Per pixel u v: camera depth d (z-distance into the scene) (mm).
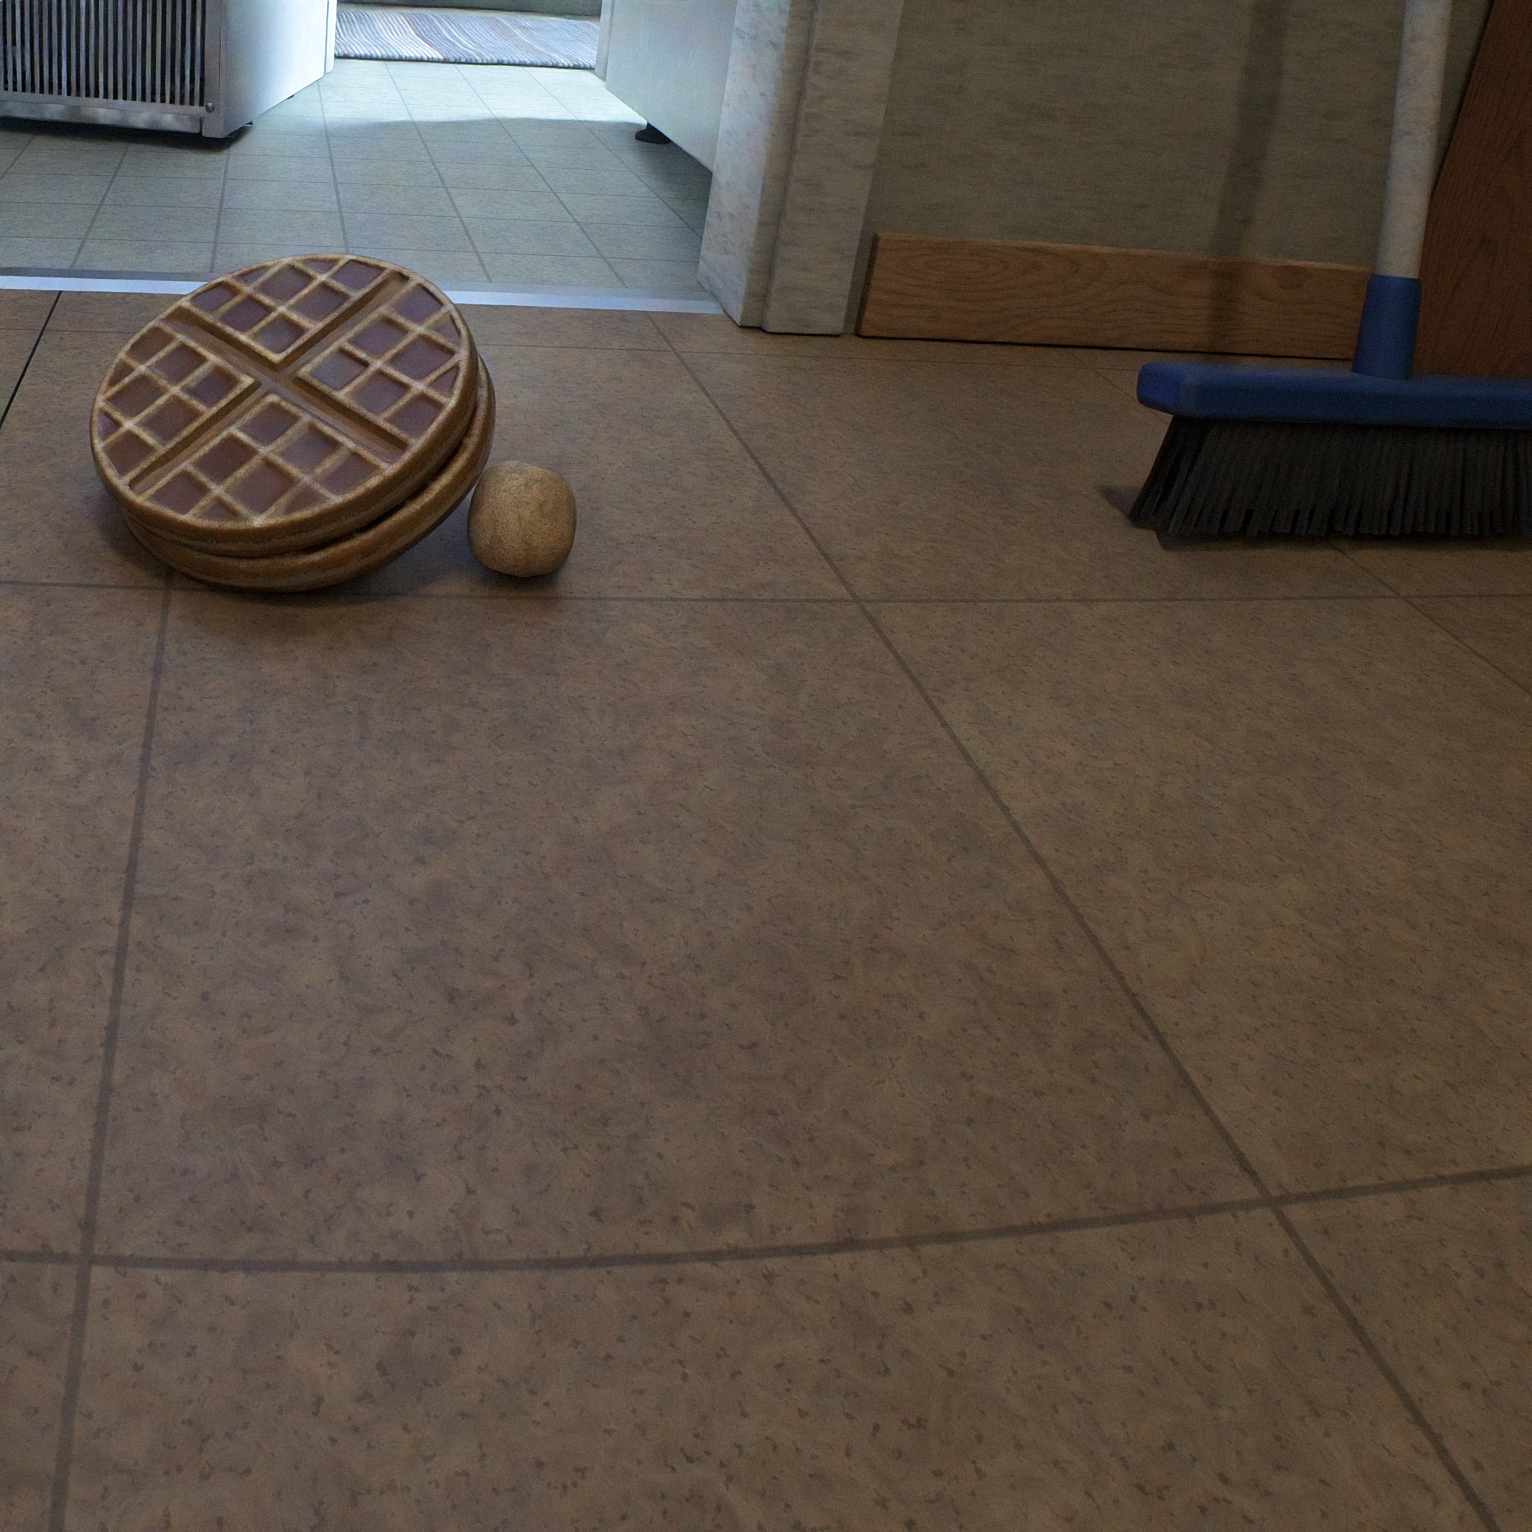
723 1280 277
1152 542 620
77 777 439
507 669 509
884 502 652
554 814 431
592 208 1159
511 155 1338
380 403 559
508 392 764
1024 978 362
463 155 1327
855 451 708
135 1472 234
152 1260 279
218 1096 324
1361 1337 254
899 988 360
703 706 490
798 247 851
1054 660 521
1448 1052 327
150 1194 295
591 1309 271
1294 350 887
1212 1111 314
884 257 854
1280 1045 334
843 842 420
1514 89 749
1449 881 393
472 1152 310
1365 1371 247
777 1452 239
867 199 838
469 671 507
